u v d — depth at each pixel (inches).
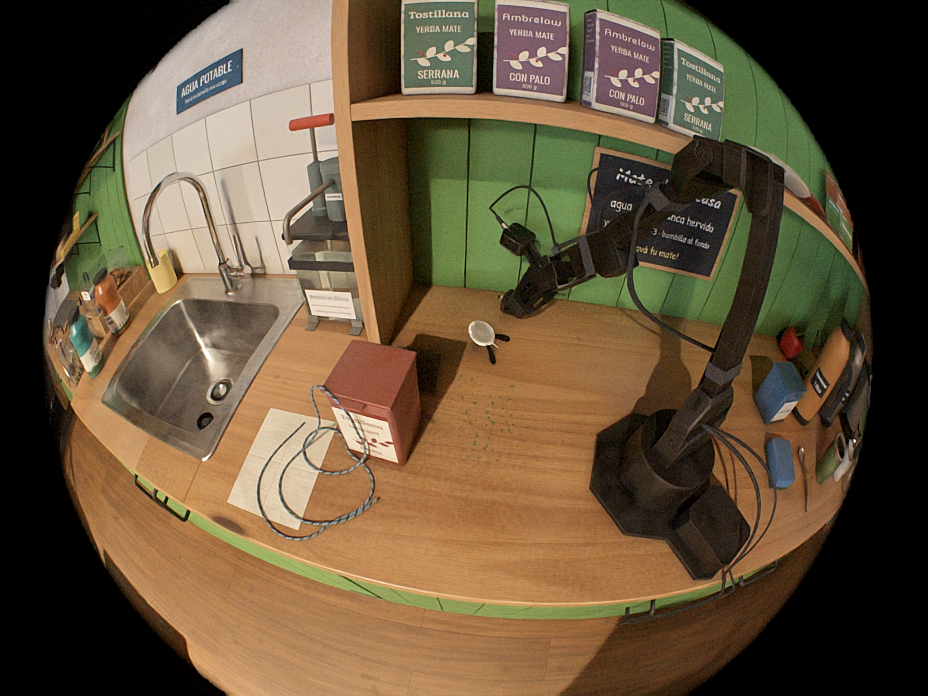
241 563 40.83
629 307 28.51
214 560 39.92
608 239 16.82
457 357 24.33
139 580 29.36
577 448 19.33
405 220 25.08
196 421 27.03
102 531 31.88
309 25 15.26
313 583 40.77
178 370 30.59
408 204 25.16
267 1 11.83
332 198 20.99
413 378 17.15
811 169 12.94
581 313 27.96
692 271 24.40
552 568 14.47
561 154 20.92
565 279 21.78
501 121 20.00
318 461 18.44
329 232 21.00
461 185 23.75
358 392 15.06
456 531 15.99
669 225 22.32
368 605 39.35
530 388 22.48
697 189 10.53
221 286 30.76
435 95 14.28
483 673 32.11
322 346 24.90
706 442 15.48
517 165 22.06
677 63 10.71
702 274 24.33
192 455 17.60
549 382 22.84
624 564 14.20
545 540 15.55
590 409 21.27
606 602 12.92
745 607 29.69
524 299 22.94
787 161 14.50
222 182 24.99
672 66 11.17
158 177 24.06
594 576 13.95
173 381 29.78
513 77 13.90
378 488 17.54
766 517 14.15
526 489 17.62
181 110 18.94
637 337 26.08
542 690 29.08
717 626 29.55
